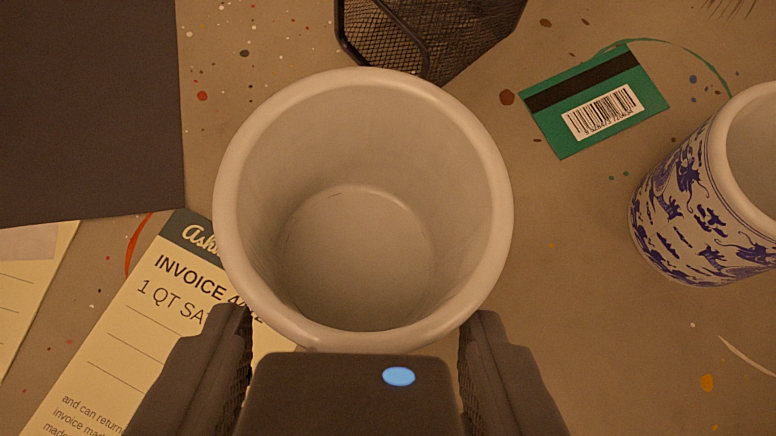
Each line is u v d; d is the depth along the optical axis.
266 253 0.241
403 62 0.428
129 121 0.408
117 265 0.380
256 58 0.427
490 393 0.155
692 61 0.442
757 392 0.374
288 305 0.264
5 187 0.387
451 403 0.094
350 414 0.090
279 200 0.242
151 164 0.399
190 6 0.437
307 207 0.276
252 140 0.181
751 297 0.392
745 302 0.391
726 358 0.379
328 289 0.268
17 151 0.395
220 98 0.417
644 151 0.419
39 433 0.348
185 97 0.416
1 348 0.360
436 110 0.190
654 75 0.437
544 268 0.391
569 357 0.375
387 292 0.270
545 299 0.385
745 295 0.392
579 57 0.439
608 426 0.364
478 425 0.167
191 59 0.425
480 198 0.194
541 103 0.424
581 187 0.409
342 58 0.430
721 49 0.446
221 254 0.173
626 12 0.452
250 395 0.094
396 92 0.191
